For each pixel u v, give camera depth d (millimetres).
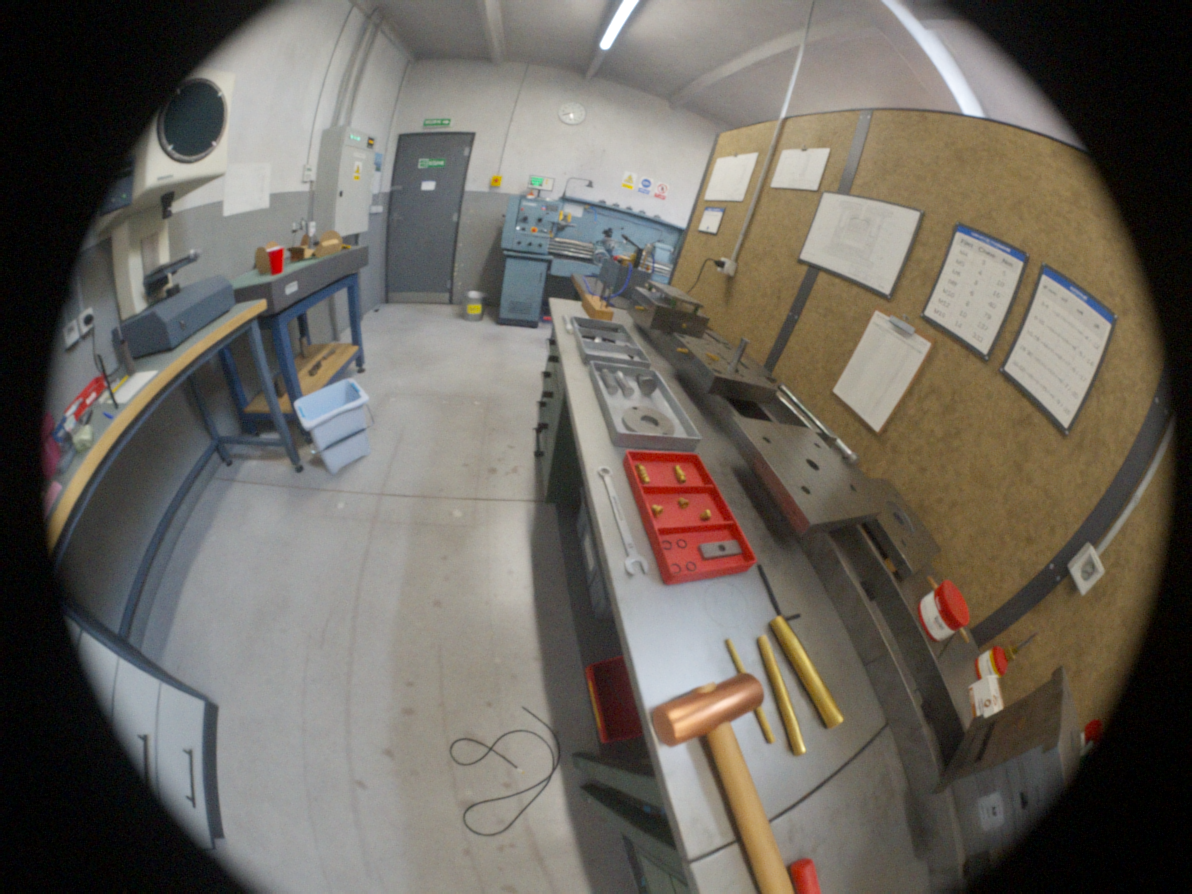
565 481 1058
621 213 2799
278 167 624
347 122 917
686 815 149
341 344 1637
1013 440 307
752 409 712
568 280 3368
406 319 2655
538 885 291
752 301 1192
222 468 869
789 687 258
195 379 586
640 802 466
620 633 295
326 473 1146
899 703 208
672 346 800
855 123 468
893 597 340
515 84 1627
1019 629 210
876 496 535
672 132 2276
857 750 187
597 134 2224
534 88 1708
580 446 494
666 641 287
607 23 812
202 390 682
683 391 750
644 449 528
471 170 2233
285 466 1072
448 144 1947
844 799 140
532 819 476
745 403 737
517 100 1768
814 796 151
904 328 568
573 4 598
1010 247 204
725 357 756
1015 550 277
